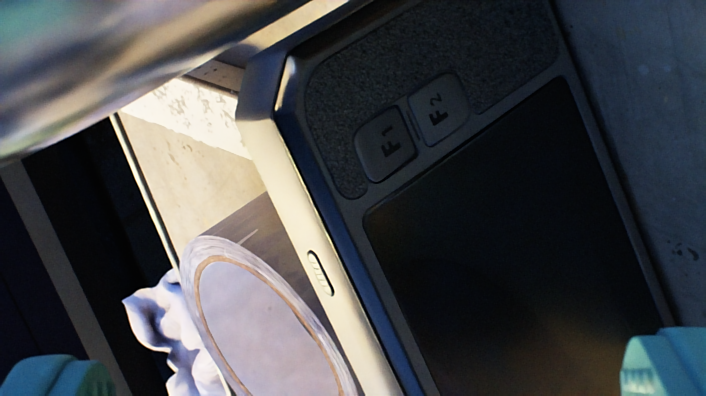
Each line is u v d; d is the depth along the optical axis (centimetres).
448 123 27.5
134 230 217.5
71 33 15.9
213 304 46.5
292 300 40.2
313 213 25.9
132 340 159.4
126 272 271.7
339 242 26.0
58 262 139.2
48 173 145.6
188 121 43.6
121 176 214.1
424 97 27.1
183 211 51.6
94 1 16.0
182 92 42.8
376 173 26.3
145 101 45.3
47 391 13.8
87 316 143.2
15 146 16.9
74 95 16.8
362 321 26.7
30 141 17.1
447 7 27.5
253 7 18.6
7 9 15.2
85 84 16.8
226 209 48.6
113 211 214.7
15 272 128.8
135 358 157.4
